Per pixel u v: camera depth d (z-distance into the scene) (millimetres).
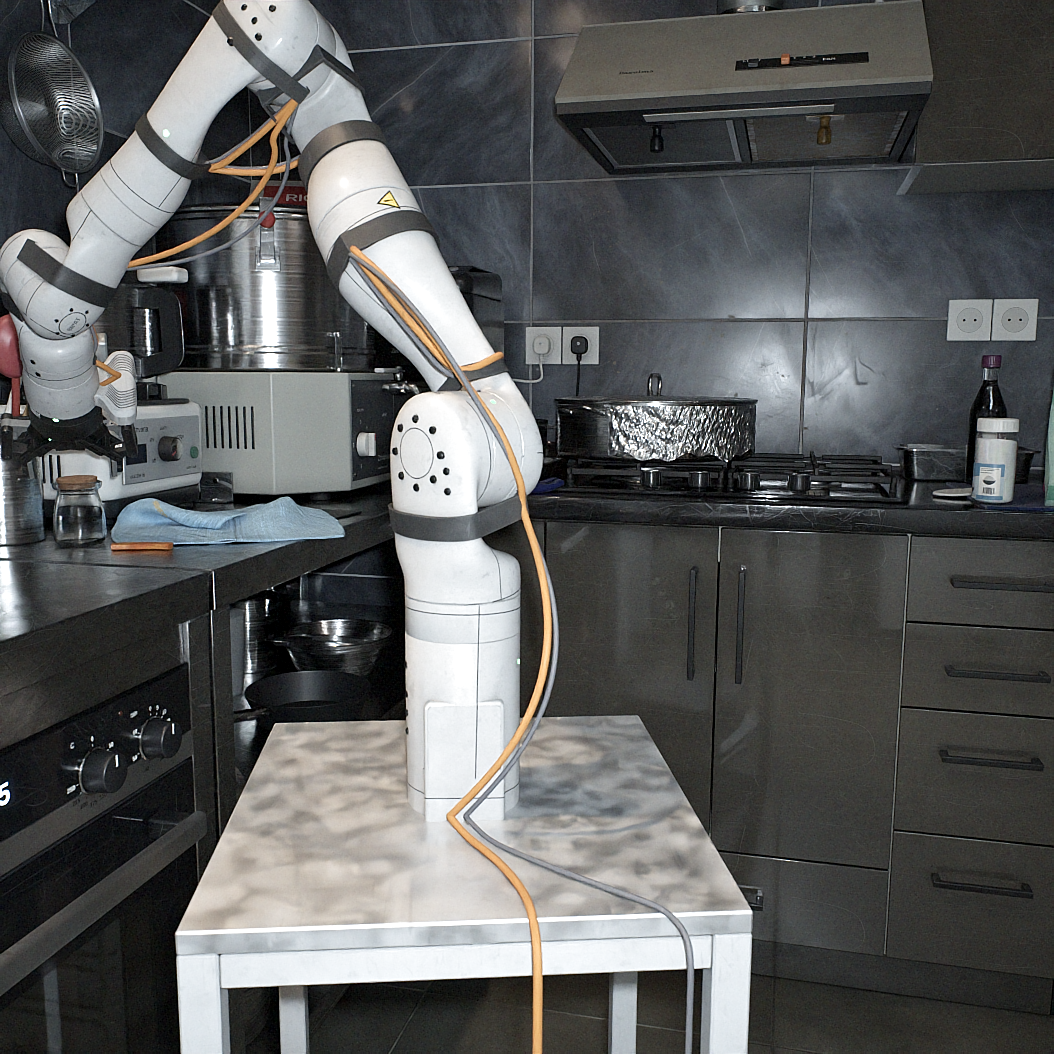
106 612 959
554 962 669
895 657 1697
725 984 679
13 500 1286
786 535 1712
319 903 680
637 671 1806
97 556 1219
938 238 2137
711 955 678
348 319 1796
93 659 944
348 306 1793
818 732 1744
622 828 796
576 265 2326
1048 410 2132
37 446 1182
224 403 1719
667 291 2285
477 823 803
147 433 1514
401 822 804
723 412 1901
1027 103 1773
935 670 1684
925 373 2179
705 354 2284
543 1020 1763
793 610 1726
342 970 658
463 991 1844
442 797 804
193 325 1729
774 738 1764
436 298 835
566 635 1829
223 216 1682
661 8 2206
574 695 1841
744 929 675
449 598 783
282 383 1703
